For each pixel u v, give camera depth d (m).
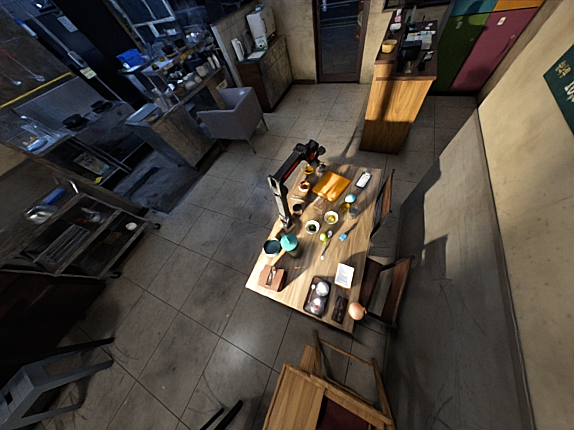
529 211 0.499
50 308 1.596
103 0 4.053
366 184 1.222
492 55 2.178
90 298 1.845
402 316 1.127
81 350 1.505
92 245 2.014
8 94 2.164
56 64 2.422
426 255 1.025
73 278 1.812
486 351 0.513
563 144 0.458
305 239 1.083
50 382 1.208
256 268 1.037
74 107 2.629
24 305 1.474
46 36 3.115
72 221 1.822
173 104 2.195
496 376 0.468
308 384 0.722
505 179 0.612
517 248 0.506
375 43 2.771
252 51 2.823
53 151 2.577
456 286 0.709
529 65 0.640
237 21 2.586
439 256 0.888
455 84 2.544
